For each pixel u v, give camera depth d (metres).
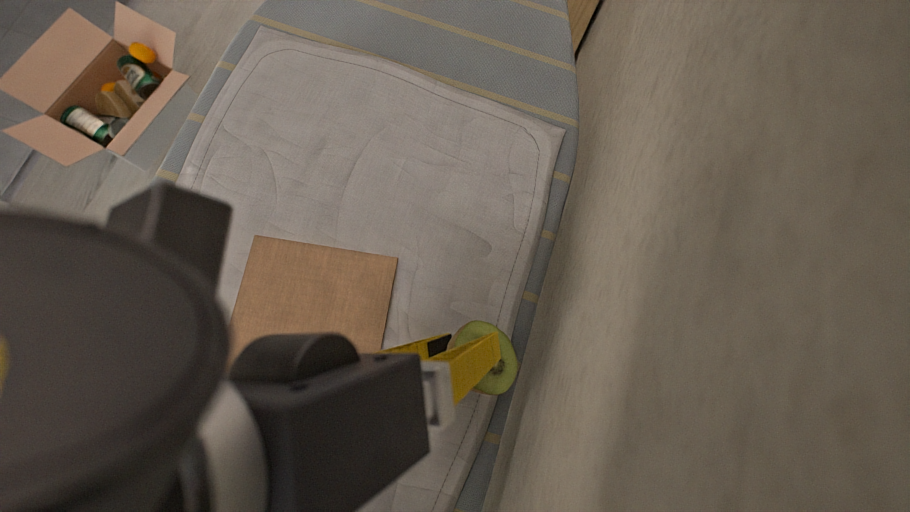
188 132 0.347
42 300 0.061
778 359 0.111
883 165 0.099
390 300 0.323
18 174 1.203
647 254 0.214
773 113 0.148
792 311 0.112
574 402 0.248
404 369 0.161
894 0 0.111
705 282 0.156
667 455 0.145
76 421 0.052
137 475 0.053
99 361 0.059
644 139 0.276
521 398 0.383
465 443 0.302
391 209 0.341
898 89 0.102
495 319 0.325
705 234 0.166
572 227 0.401
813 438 0.095
